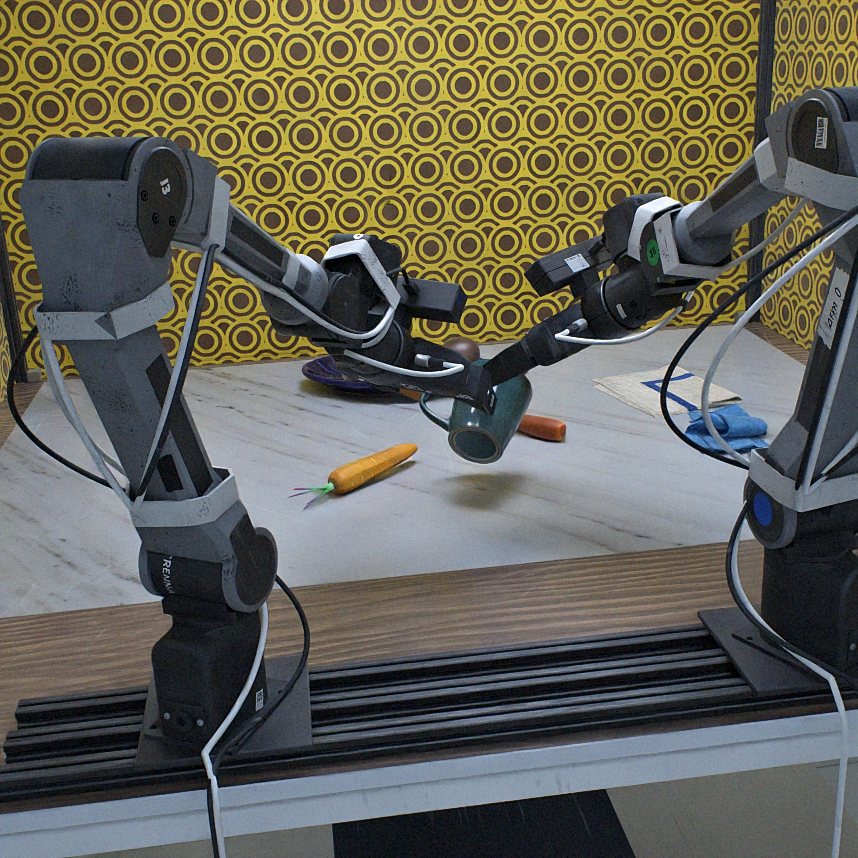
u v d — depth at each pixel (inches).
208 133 69.08
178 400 27.05
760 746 34.56
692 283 41.01
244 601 31.38
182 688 31.60
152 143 25.93
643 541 45.68
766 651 35.31
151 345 27.54
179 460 29.05
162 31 66.84
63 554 47.20
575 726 33.51
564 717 33.35
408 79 69.59
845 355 30.41
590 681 35.09
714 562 43.68
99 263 25.87
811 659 33.02
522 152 71.99
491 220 73.17
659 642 36.99
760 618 33.35
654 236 39.39
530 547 45.66
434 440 58.07
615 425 58.88
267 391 67.51
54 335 26.66
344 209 71.69
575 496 50.34
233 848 69.02
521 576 43.36
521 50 69.92
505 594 42.05
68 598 43.41
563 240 74.24
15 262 70.08
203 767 32.40
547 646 37.02
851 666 34.16
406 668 36.07
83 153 26.14
